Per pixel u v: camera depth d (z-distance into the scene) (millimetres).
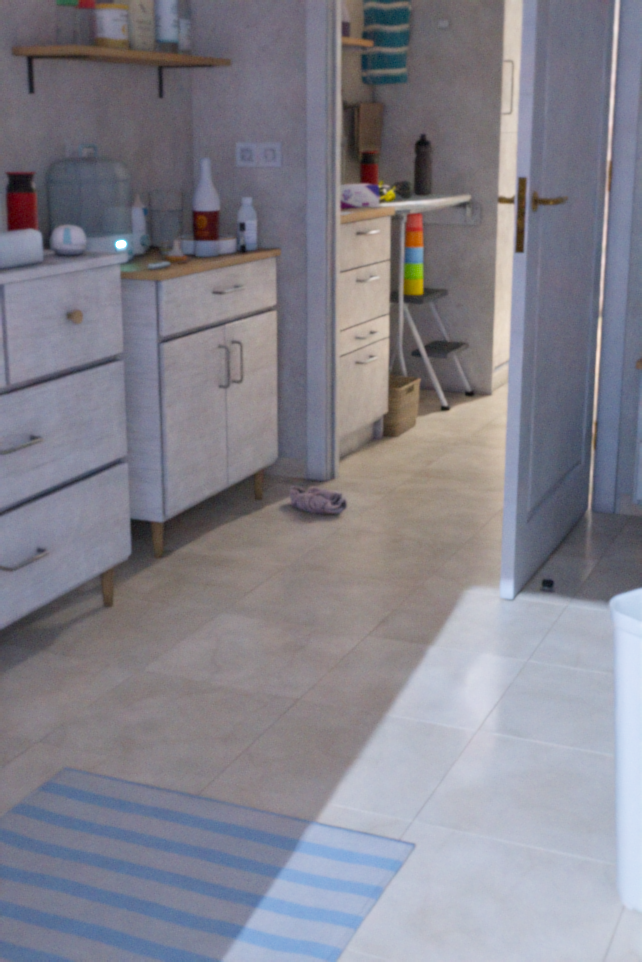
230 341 3977
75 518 3155
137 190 4233
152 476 3720
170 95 4359
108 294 3186
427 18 5792
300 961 1971
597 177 3904
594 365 4125
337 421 4629
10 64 3577
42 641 3208
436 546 3927
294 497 4285
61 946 2013
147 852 2272
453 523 4152
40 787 2484
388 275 5062
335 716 2805
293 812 2416
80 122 3905
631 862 2085
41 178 3758
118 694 2912
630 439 4183
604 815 2406
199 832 2336
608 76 3878
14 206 3203
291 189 4429
